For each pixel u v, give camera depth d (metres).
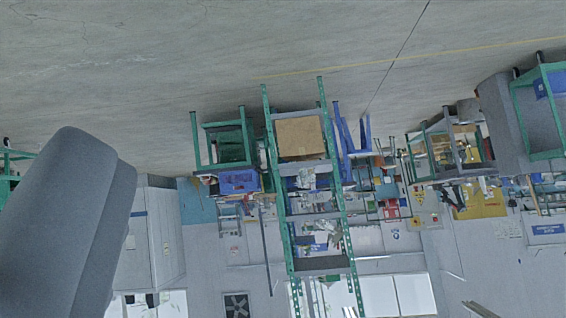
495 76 5.930
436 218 15.538
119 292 13.800
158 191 15.235
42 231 0.060
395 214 16.060
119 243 0.064
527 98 5.811
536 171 5.628
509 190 15.410
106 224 0.065
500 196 15.195
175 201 16.977
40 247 0.059
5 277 0.055
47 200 0.063
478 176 7.579
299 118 5.349
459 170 7.584
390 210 16.113
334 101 6.692
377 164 15.834
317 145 5.251
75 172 0.068
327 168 5.725
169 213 16.024
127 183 0.071
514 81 5.598
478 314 8.999
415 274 15.686
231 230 16.509
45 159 0.070
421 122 9.393
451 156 11.521
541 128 5.714
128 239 14.074
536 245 14.555
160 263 14.290
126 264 13.933
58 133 0.074
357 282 4.817
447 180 8.376
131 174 0.073
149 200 14.236
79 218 0.063
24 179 0.073
